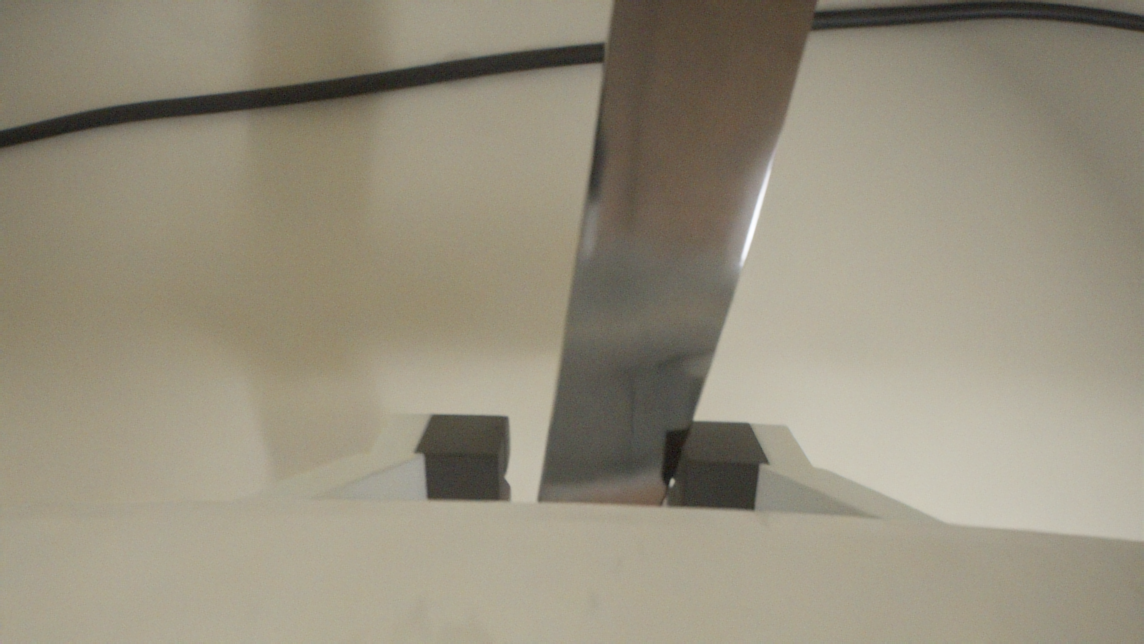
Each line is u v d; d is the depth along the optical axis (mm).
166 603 54
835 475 90
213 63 143
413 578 55
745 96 80
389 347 156
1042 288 143
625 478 102
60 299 156
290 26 140
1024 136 135
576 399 97
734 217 86
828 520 62
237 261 153
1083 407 149
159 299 155
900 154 139
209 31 141
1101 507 154
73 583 56
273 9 139
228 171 148
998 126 135
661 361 94
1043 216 139
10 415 163
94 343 158
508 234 149
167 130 146
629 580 54
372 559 57
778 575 54
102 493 166
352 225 150
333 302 154
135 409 161
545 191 147
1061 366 147
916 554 56
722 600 52
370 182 148
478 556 57
